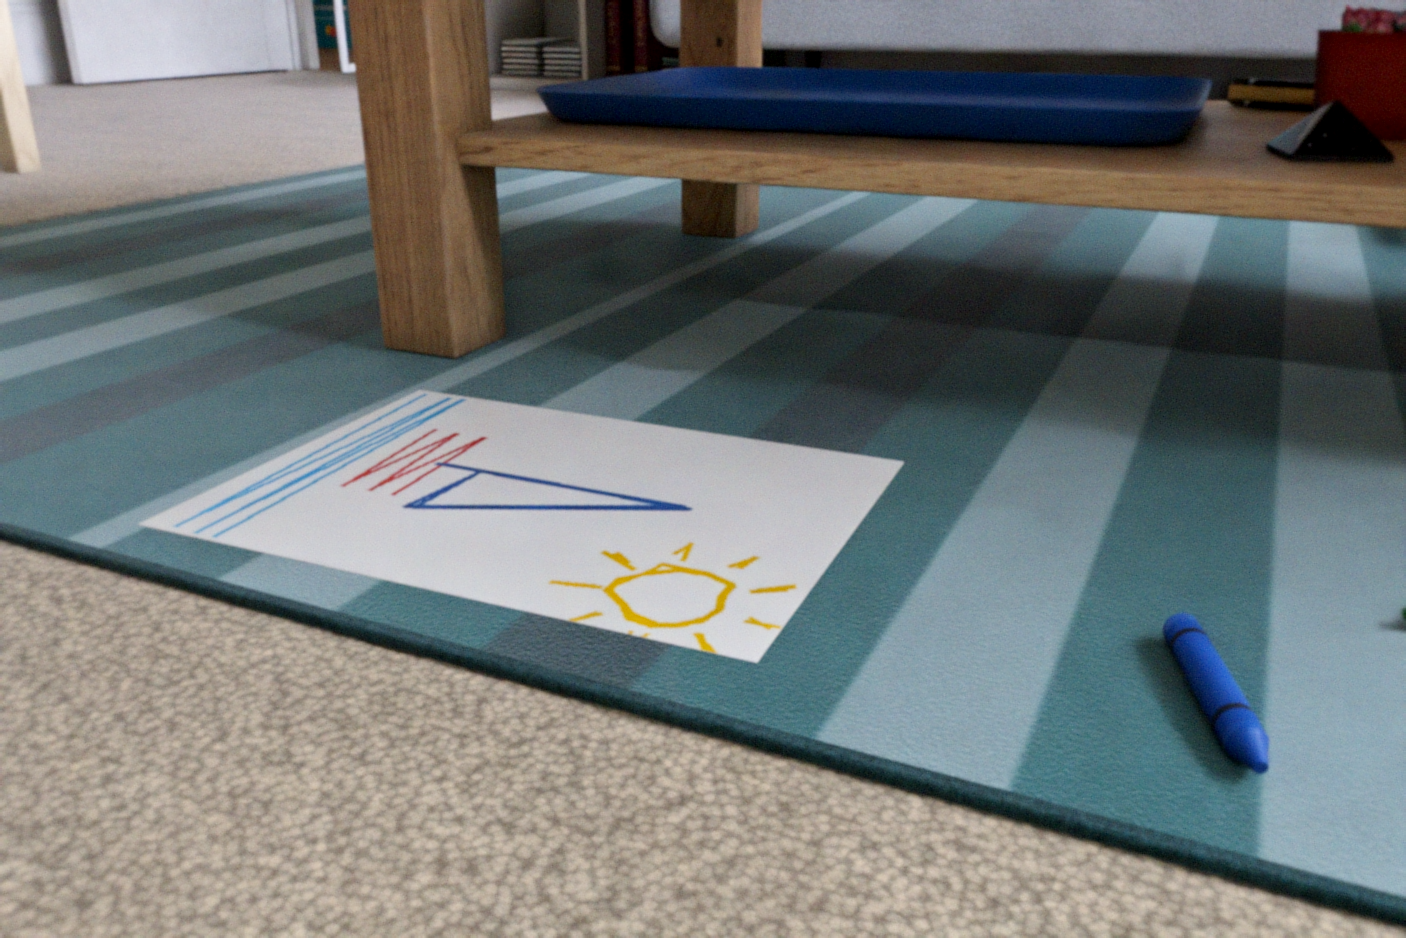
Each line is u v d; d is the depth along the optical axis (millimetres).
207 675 420
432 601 458
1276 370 739
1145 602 457
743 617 445
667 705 392
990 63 2883
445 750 378
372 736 385
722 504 545
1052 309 884
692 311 880
